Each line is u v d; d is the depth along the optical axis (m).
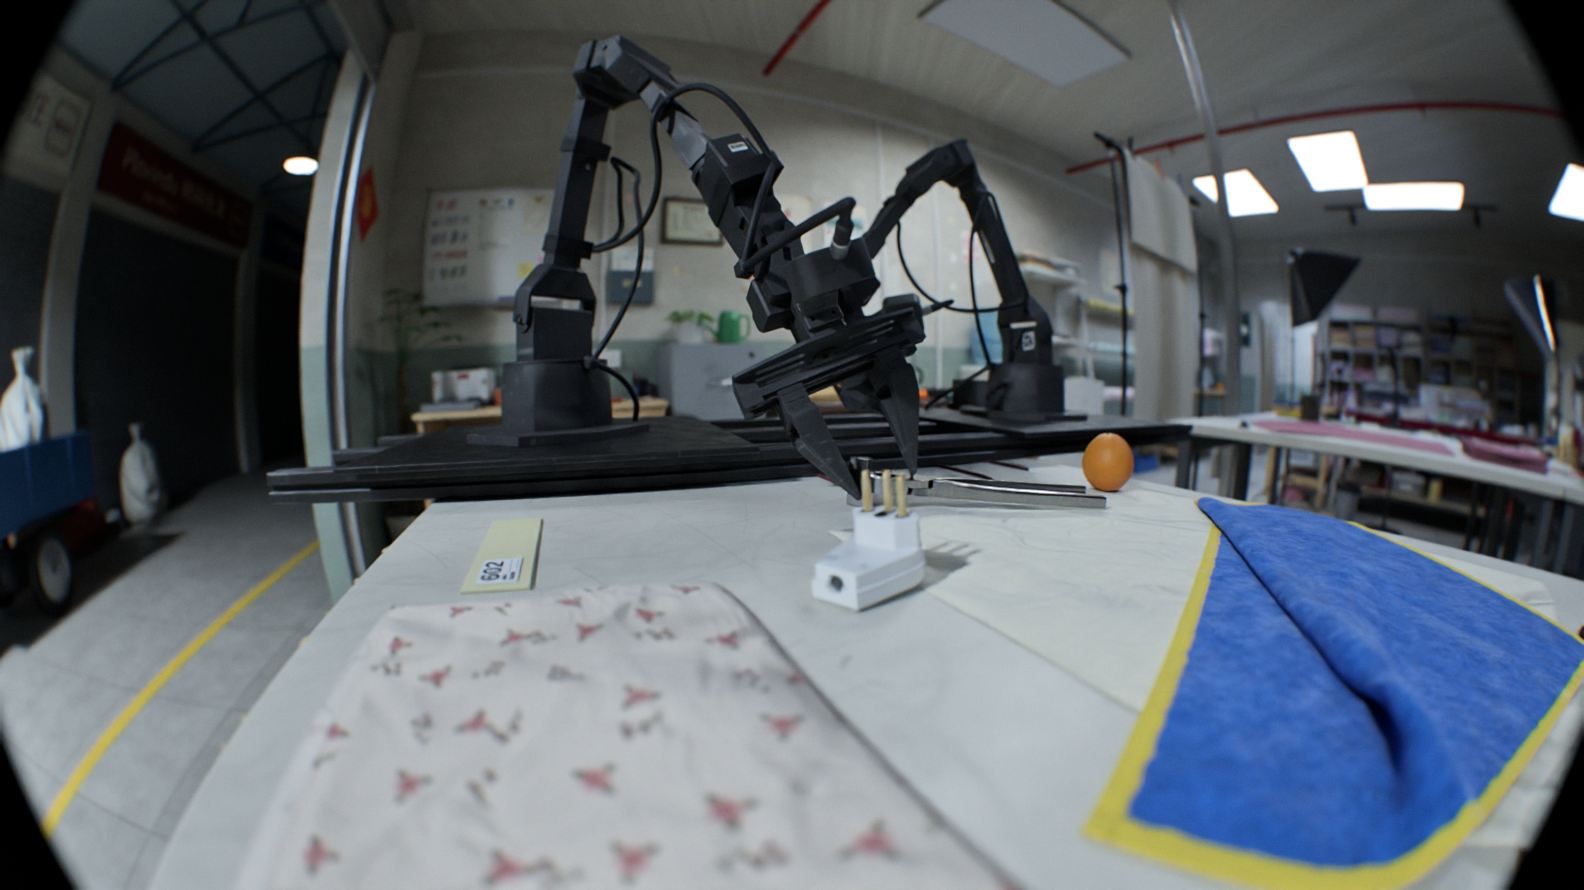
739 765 0.108
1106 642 0.165
